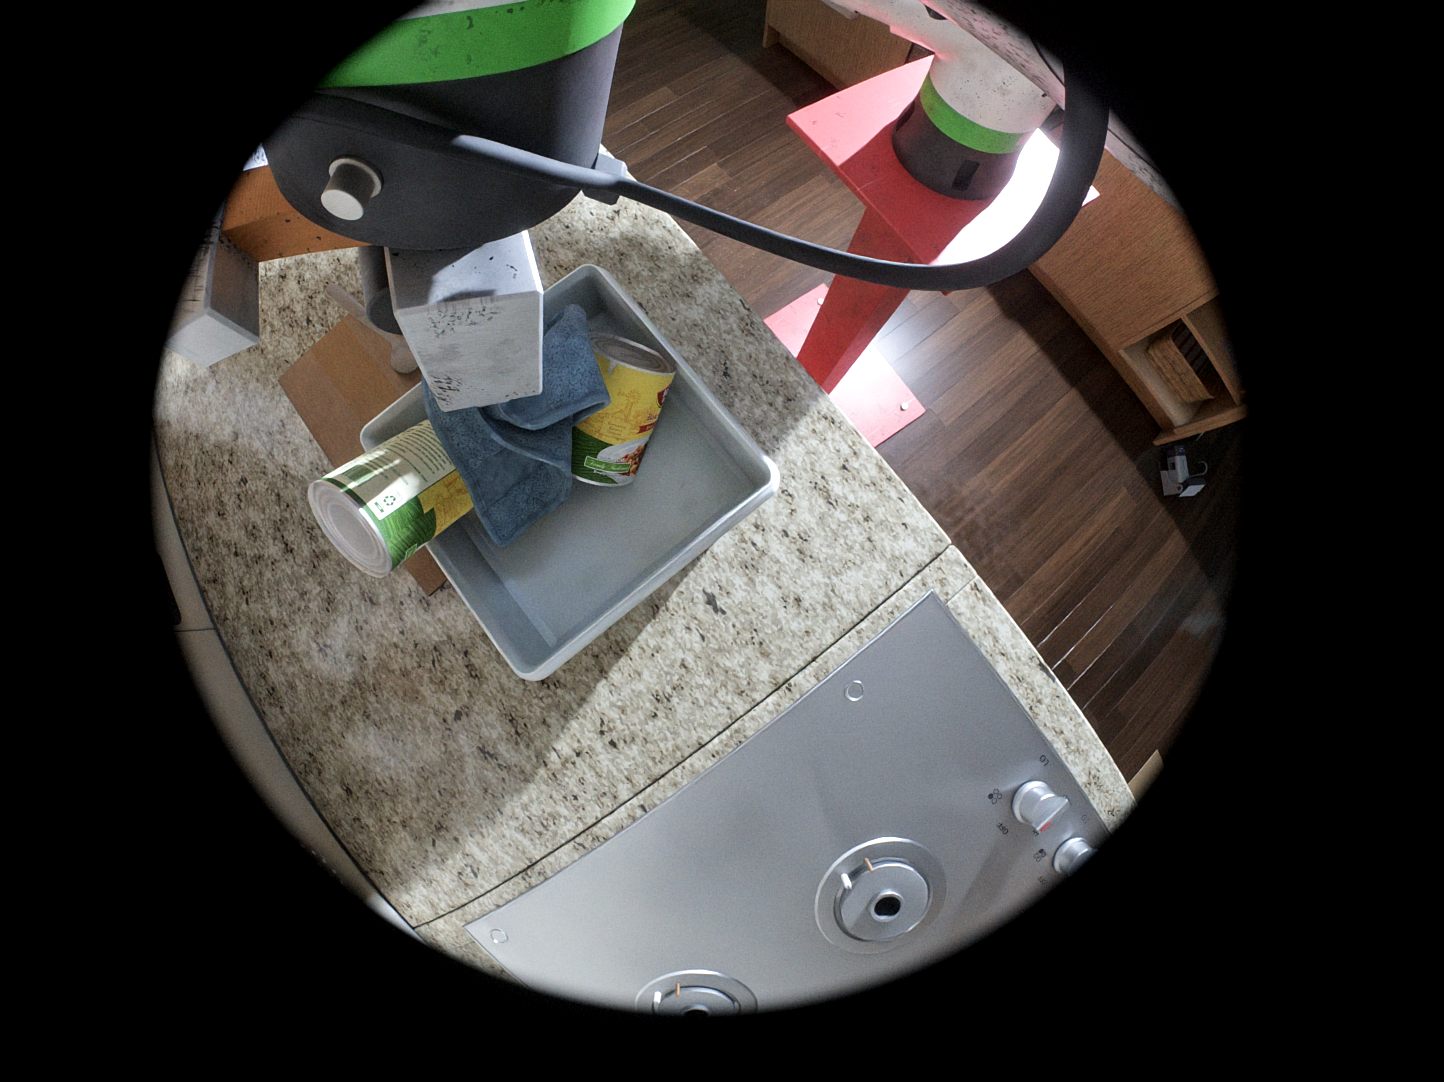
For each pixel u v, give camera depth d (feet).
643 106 5.243
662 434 1.436
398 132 0.249
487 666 1.341
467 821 1.261
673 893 1.214
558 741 1.304
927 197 1.686
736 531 1.403
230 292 0.386
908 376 4.631
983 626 1.348
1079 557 4.307
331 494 0.884
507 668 1.340
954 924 1.175
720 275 1.548
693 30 5.485
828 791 1.262
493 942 1.177
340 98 0.224
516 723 1.312
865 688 1.311
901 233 1.657
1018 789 1.250
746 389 1.479
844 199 4.990
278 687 1.324
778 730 1.294
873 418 4.517
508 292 0.473
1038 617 4.216
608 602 1.344
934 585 1.371
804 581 1.377
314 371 1.491
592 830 1.261
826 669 1.334
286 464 1.450
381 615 1.366
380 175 0.302
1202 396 3.839
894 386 4.571
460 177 0.326
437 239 0.377
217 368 1.517
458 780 1.282
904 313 4.748
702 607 1.366
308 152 0.277
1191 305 3.289
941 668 1.317
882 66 4.347
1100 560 4.298
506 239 0.487
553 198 0.409
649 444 1.430
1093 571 4.281
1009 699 1.297
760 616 1.361
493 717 1.315
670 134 5.161
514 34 0.239
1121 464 4.462
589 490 1.405
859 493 1.420
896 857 1.221
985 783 1.256
